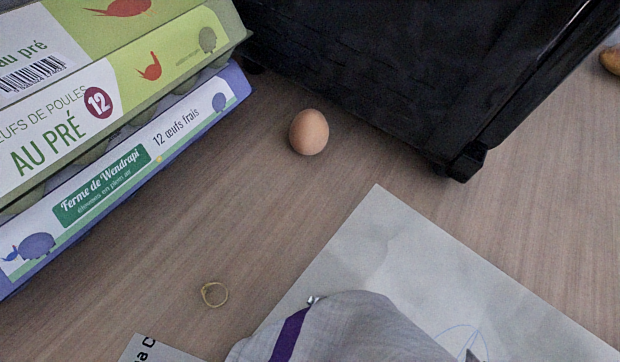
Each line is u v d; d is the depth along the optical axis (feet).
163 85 0.775
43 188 0.670
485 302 0.957
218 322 0.818
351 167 1.172
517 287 1.001
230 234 0.957
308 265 0.940
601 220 1.210
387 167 1.199
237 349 0.773
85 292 0.812
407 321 0.559
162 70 0.759
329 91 1.118
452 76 0.858
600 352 0.927
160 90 0.774
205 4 0.823
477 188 1.208
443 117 0.949
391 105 1.022
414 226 1.069
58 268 0.834
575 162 1.374
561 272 1.057
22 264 0.697
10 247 0.668
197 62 0.842
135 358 0.748
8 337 0.740
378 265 0.972
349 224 1.037
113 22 0.719
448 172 1.085
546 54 0.719
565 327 0.952
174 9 0.784
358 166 1.180
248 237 0.960
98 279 0.833
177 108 0.915
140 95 0.731
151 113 0.827
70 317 0.777
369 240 1.015
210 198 1.014
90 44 0.667
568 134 1.476
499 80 0.794
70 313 0.782
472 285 0.981
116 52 0.669
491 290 0.981
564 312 0.979
